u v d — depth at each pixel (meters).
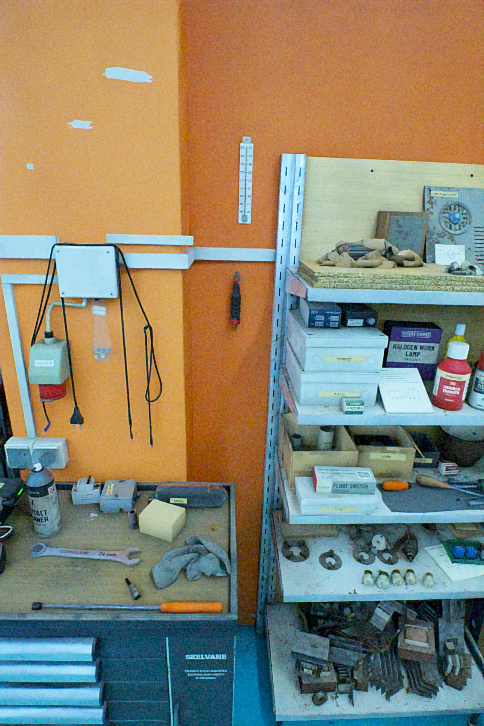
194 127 1.178
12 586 0.933
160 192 1.032
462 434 1.469
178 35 0.929
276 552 1.394
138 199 1.036
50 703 0.901
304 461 1.213
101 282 1.033
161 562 0.968
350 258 1.024
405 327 1.226
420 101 1.173
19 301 1.114
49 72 0.935
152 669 0.909
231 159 1.210
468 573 1.320
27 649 0.845
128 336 1.158
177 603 0.883
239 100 1.158
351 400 1.044
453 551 1.377
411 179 1.218
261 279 1.335
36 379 1.088
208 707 0.958
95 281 1.032
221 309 1.364
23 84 0.941
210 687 0.933
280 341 1.362
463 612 1.502
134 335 1.157
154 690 0.935
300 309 1.245
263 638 1.810
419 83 1.157
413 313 1.360
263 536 1.639
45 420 1.239
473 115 1.189
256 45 1.114
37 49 0.918
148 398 1.197
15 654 0.843
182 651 0.888
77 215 1.044
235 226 1.276
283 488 1.260
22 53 0.920
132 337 1.159
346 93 1.161
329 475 1.160
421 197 1.236
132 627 0.853
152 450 1.286
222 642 0.882
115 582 0.955
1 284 1.096
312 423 1.045
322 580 1.289
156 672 0.913
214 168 1.217
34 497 1.027
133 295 1.119
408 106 1.177
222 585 0.957
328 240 1.271
